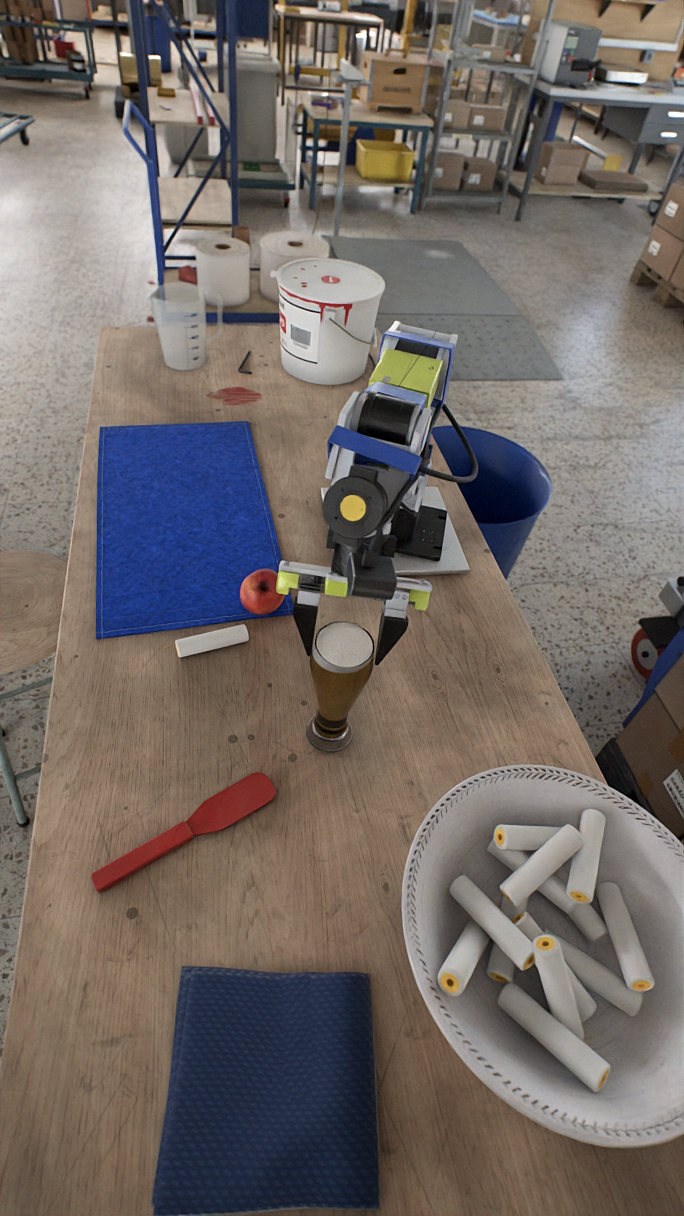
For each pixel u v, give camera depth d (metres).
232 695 0.855
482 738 0.841
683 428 3.234
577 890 0.630
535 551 2.479
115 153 5.752
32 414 2.826
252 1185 0.519
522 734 0.851
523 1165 0.551
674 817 1.532
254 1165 0.527
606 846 0.706
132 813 0.733
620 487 2.826
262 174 4.935
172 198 4.052
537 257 4.814
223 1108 0.555
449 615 0.987
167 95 3.849
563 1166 0.553
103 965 0.626
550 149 5.288
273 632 0.935
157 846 0.698
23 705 1.827
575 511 2.677
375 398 0.627
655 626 1.949
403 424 0.617
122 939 0.643
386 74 4.736
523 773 0.718
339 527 0.585
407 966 0.648
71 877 0.680
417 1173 0.542
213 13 5.797
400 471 0.607
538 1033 0.573
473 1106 0.575
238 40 11.141
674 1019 0.595
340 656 0.680
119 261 4.078
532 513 1.856
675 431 3.206
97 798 0.742
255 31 5.733
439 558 1.049
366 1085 0.564
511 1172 0.547
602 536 2.578
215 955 0.641
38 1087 0.559
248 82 5.431
